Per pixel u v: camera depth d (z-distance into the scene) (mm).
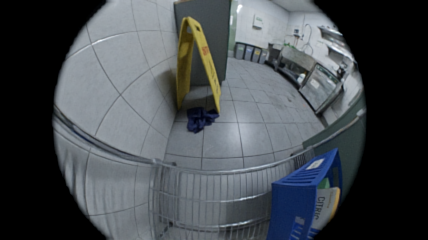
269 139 446
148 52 197
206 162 389
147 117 282
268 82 977
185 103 662
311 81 530
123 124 157
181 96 573
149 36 152
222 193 283
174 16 202
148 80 257
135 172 170
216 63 612
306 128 459
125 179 114
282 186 104
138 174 181
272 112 592
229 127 515
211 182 322
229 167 368
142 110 249
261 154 394
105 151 53
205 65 317
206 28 334
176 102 585
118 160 115
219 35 384
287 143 408
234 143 449
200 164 383
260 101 676
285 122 522
